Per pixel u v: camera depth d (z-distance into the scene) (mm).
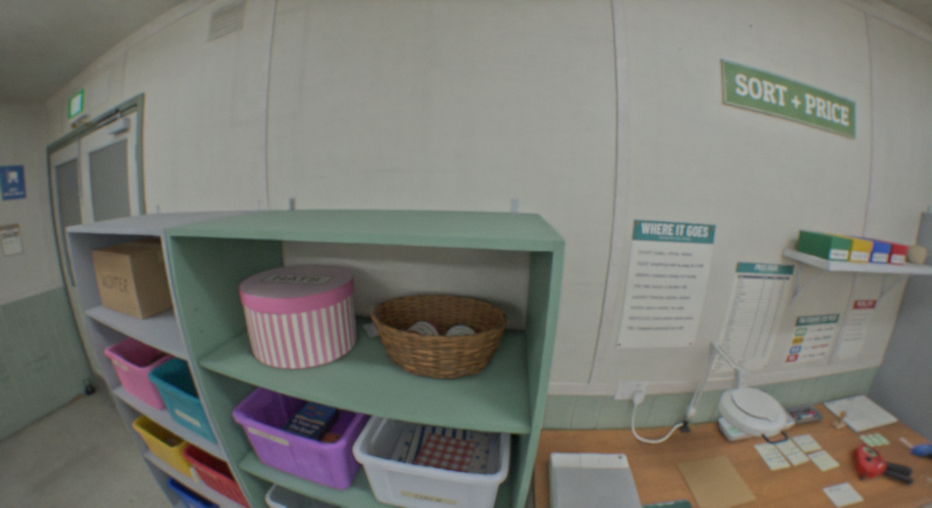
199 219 782
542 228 594
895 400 615
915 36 441
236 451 766
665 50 741
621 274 903
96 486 987
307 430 906
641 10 725
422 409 603
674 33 722
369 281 1027
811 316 794
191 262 670
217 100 1001
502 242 478
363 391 651
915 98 504
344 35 883
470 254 955
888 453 461
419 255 981
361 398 626
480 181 917
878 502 349
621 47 761
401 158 939
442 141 910
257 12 904
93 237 859
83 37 802
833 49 582
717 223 818
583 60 795
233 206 1077
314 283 785
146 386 849
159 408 883
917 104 506
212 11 923
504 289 960
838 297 756
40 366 1310
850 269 555
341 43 890
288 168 1006
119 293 835
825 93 626
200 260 700
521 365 770
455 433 959
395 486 691
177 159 1089
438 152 919
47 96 1156
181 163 1089
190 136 1055
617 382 970
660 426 979
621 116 806
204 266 714
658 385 946
